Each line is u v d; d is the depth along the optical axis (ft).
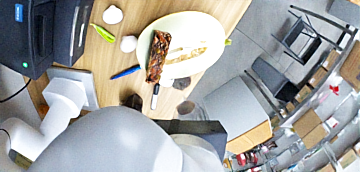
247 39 4.493
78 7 0.583
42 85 1.147
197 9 0.991
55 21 0.577
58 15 0.560
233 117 4.641
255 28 4.212
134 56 1.188
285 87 4.731
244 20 3.977
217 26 0.847
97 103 1.468
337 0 2.867
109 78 1.296
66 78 1.124
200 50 0.965
